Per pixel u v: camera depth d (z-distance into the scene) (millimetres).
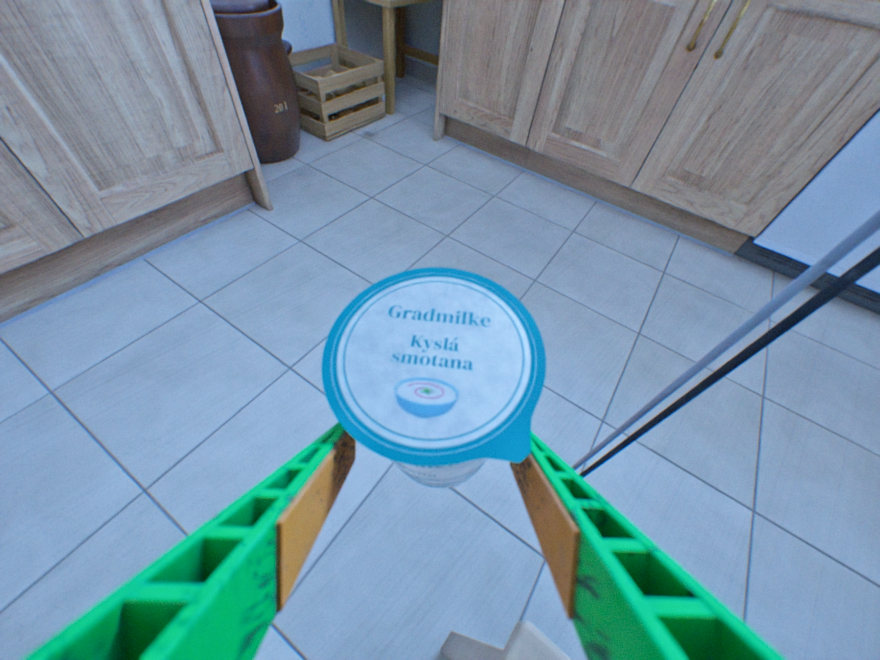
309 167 1388
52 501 629
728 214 1182
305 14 1525
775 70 933
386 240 1164
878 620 649
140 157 831
